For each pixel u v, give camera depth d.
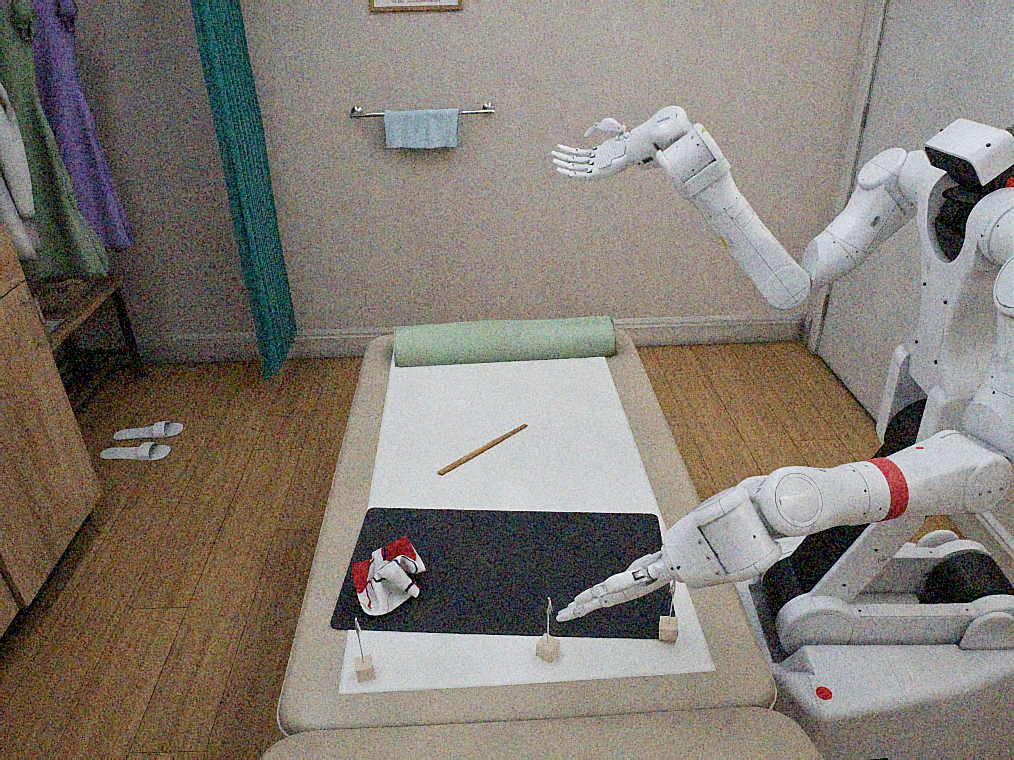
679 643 1.080
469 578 1.195
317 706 0.995
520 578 1.194
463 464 1.468
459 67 2.747
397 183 2.956
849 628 1.434
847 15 2.717
